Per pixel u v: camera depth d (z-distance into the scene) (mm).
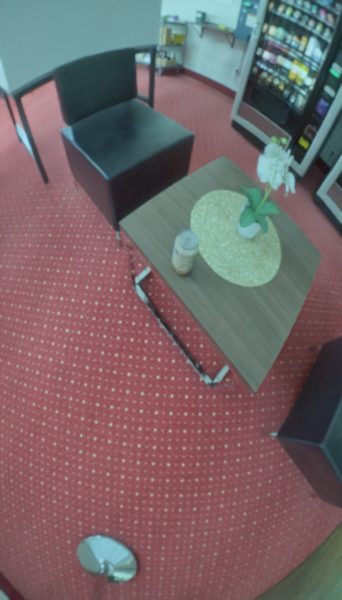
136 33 844
